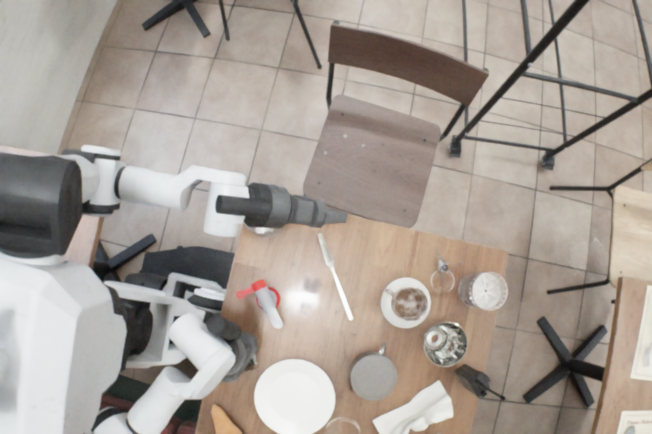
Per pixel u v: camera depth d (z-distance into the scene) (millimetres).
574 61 1910
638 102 1117
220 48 1917
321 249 1016
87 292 481
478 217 1785
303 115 1859
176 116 1864
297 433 933
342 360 975
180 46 1922
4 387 379
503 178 1812
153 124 1859
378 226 1024
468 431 944
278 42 1919
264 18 1941
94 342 493
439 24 1934
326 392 952
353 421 952
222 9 1666
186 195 756
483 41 1921
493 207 1792
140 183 717
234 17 1944
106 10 1914
